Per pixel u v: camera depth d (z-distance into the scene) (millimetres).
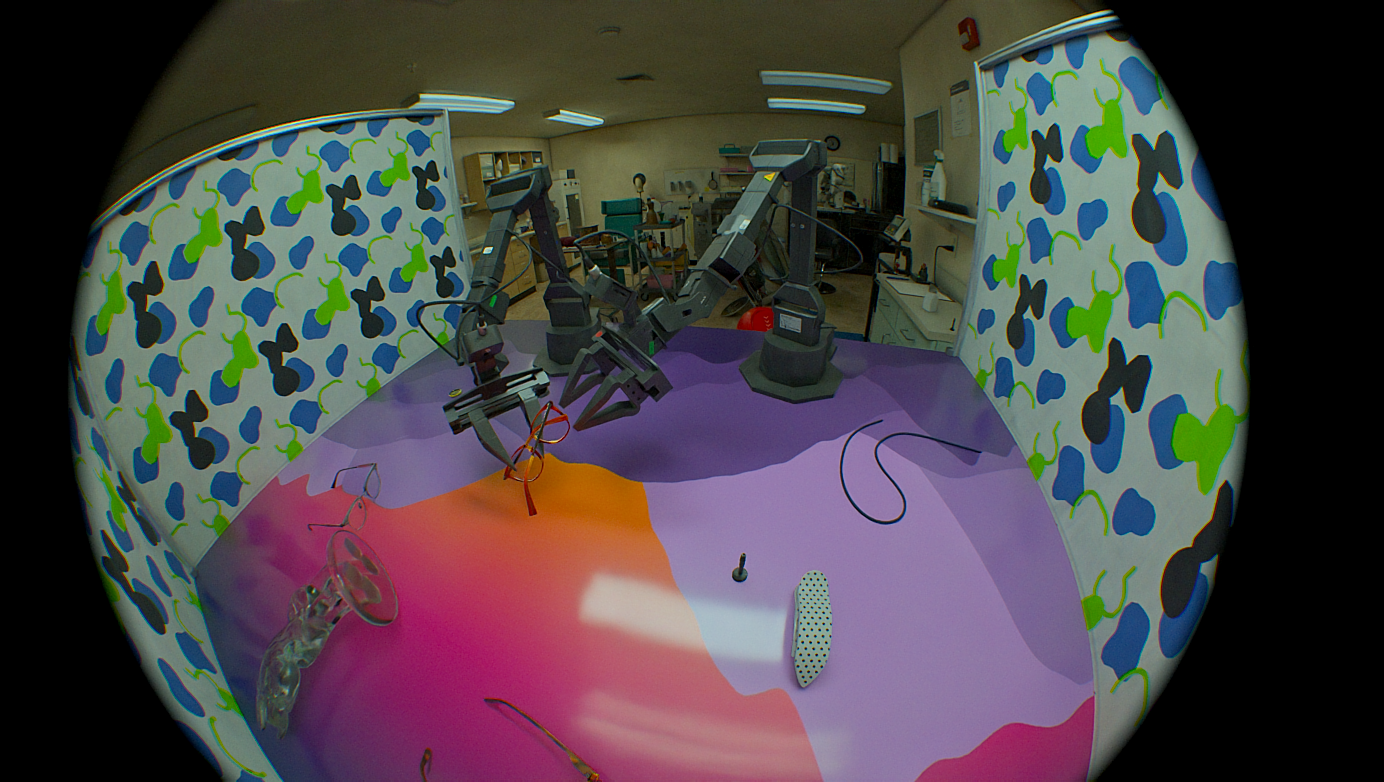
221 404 363
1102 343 228
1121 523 148
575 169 5392
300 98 835
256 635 196
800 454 518
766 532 408
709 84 2831
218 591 214
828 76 2121
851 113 3489
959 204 1067
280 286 487
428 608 322
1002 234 484
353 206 627
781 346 644
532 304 4346
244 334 413
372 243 716
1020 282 443
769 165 450
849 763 160
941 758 125
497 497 484
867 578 329
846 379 683
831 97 2895
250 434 440
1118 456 182
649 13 1278
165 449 202
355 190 617
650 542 412
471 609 329
